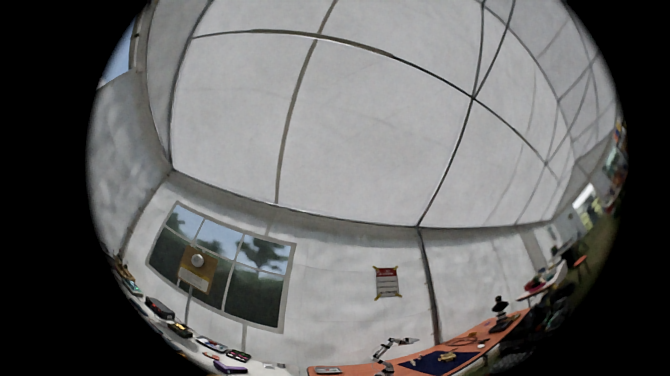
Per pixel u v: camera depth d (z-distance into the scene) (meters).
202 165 1.161
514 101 1.320
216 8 0.585
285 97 1.087
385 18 0.936
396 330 0.688
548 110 1.455
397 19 0.945
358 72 1.102
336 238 1.298
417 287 1.053
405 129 1.298
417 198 1.568
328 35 0.969
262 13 0.772
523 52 1.075
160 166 0.844
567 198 2.761
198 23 0.569
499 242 1.722
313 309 0.741
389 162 1.379
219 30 0.737
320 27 0.925
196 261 0.570
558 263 0.681
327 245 1.216
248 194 1.335
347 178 1.379
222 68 0.901
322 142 1.243
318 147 1.253
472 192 1.658
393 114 1.243
